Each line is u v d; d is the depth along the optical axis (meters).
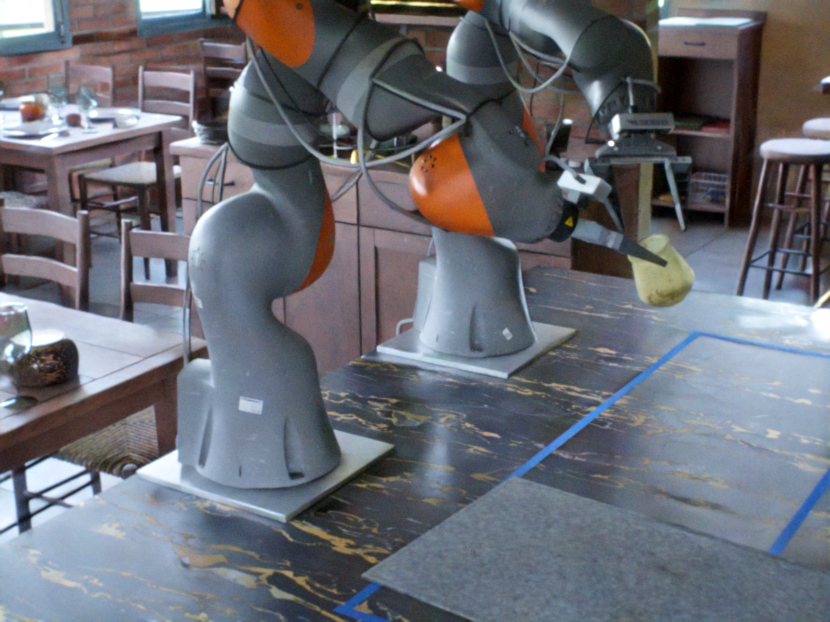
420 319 2.771
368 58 1.742
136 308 5.776
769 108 7.061
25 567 1.855
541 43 2.217
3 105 6.342
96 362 2.937
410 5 4.459
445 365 2.607
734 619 1.695
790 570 1.814
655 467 2.147
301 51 1.763
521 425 2.320
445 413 2.376
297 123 1.896
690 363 2.608
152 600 1.765
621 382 2.513
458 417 2.358
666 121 2.008
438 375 2.560
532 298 3.027
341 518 1.987
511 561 1.847
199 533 1.946
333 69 1.759
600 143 2.056
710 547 1.879
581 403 2.414
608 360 2.629
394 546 1.901
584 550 1.875
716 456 2.185
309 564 1.853
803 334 2.766
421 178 1.713
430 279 2.738
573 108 4.220
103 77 6.619
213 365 2.077
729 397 2.434
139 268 6.382
